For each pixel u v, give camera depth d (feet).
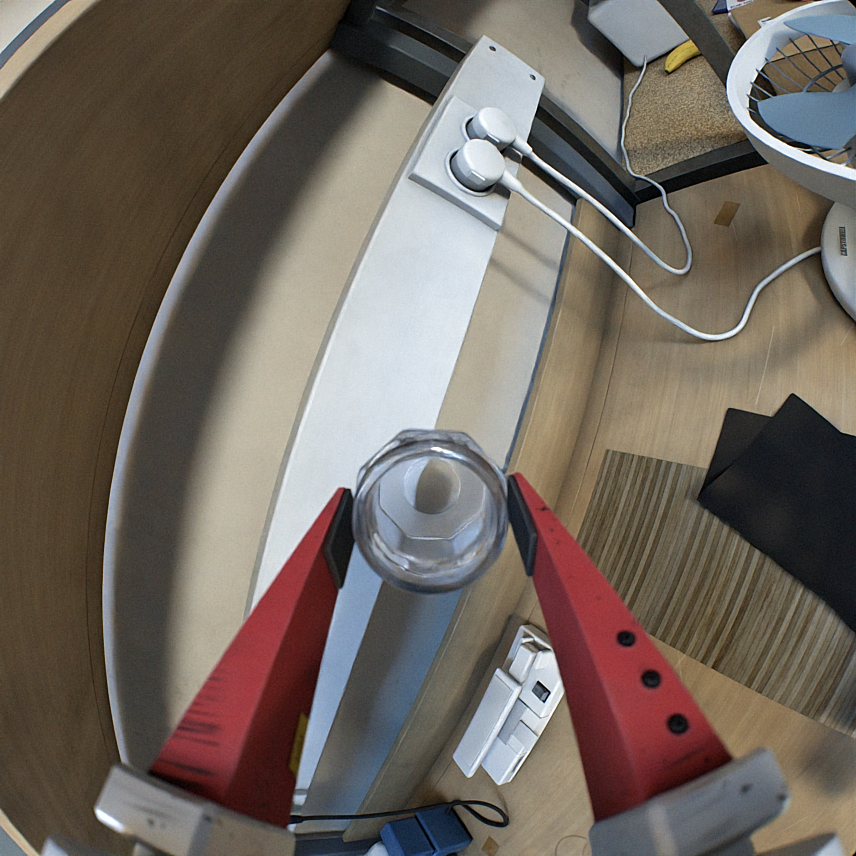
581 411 1.384
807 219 0.566
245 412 0.973
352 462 0.742
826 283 0.533
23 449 0.331
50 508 0.438
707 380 0.919
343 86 0.919
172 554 0.908
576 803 0.698
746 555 0.662
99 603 0.722
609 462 1.210
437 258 0.767
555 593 0.232
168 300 0.832
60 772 0.275
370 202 1.042
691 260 1.010
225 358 0.930
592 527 1.187
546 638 1.135
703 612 0.714
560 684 0.968
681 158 1.084
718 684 0.575
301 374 1.030
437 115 0.714
